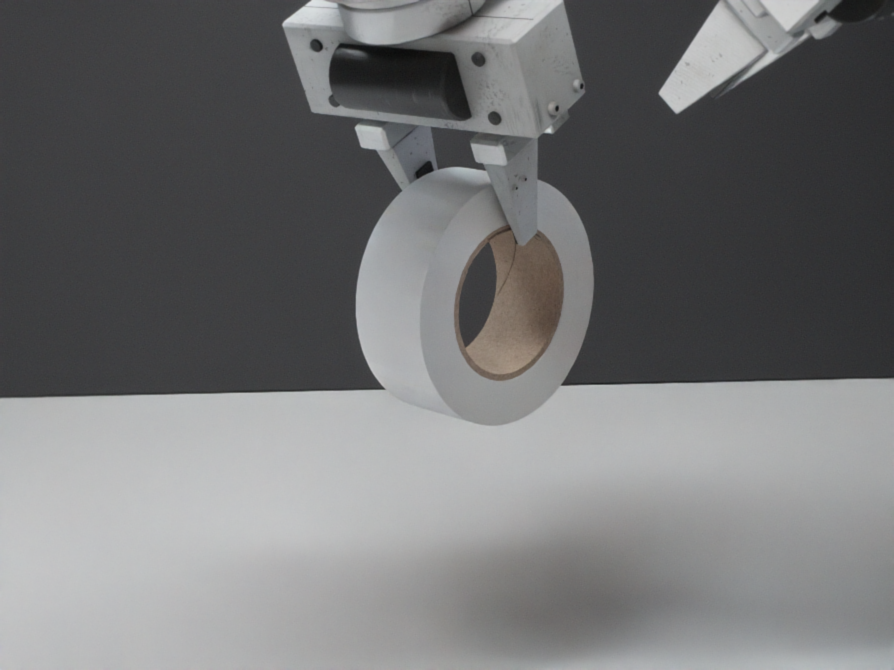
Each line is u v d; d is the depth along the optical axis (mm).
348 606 1043
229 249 1324
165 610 1042
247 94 1286
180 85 1283
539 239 835
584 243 856
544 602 1042
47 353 1350
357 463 1233
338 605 1044
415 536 1126
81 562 1102
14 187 1307
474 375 819
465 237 799
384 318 804
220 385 1360
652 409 1314
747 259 1331
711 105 1292
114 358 1352
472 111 764
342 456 1245
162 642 1008
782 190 1314
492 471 1217
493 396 830
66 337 1346
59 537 1135
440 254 790
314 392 1359
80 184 1307
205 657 991
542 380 852
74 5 1264
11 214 1314
